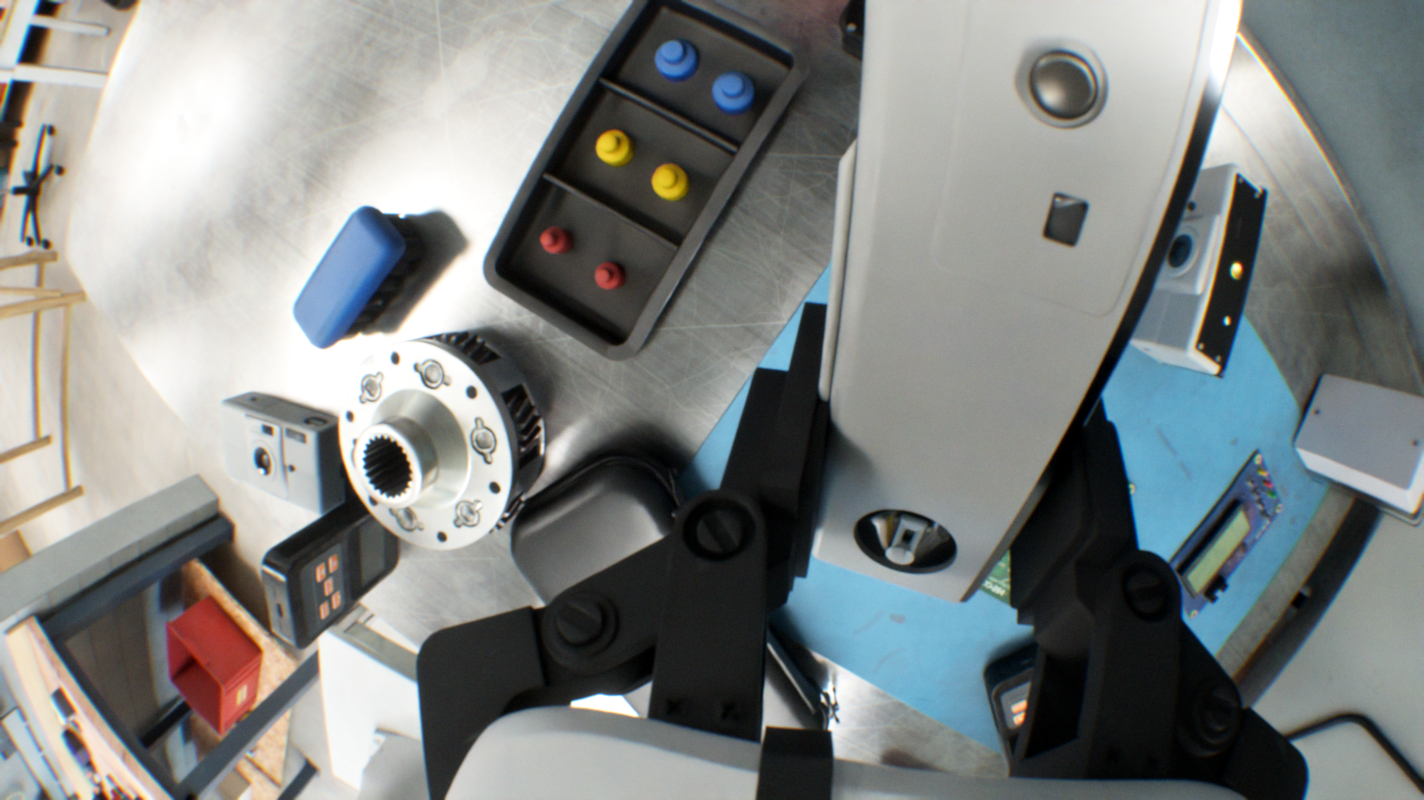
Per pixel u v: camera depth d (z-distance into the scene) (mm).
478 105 278
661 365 309
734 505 75
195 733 1680
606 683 73
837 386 75
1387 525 241
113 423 1490
